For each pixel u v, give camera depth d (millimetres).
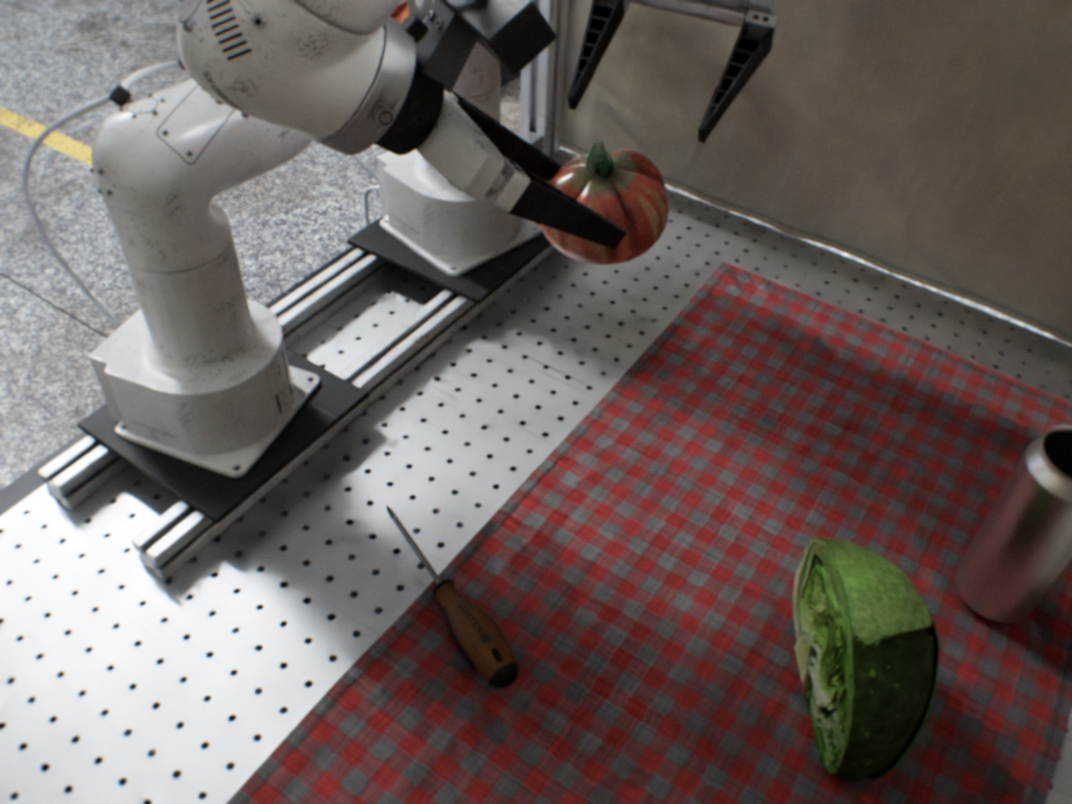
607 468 814
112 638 669
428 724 635
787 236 1094
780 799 607
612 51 1087
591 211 565
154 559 687
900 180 984
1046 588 679
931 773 624
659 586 727
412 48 475
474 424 846
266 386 737
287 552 734
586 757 623
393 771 609
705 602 718
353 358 902
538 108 1147
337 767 609
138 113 591
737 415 870
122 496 765
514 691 656
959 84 889
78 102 2737
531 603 710
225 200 2376
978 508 800
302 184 2446
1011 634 708
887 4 887
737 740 637
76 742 618
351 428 835
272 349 740
